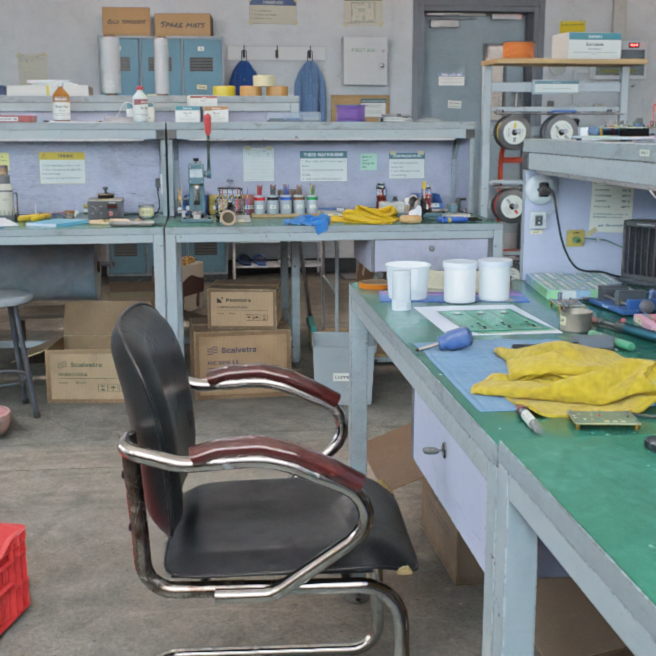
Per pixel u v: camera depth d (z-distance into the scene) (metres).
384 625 2.447
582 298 2.180
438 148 4.797
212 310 4.457
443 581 2.682
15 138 4.330
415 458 1.727
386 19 7.998
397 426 4.061
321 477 1.701
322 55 7.978
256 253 8.234
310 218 4.153
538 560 1.282
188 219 4.154
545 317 2.000
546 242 2.465
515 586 1.189
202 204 4.280
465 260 2.181
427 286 2.214
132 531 1.762
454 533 2.653
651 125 2.010
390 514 2.006
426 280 2.197
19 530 2.475
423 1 7.995
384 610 2.522
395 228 4.086
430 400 1.569
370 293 2.288
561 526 0.985
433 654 2.312
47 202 4.646
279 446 1.680
